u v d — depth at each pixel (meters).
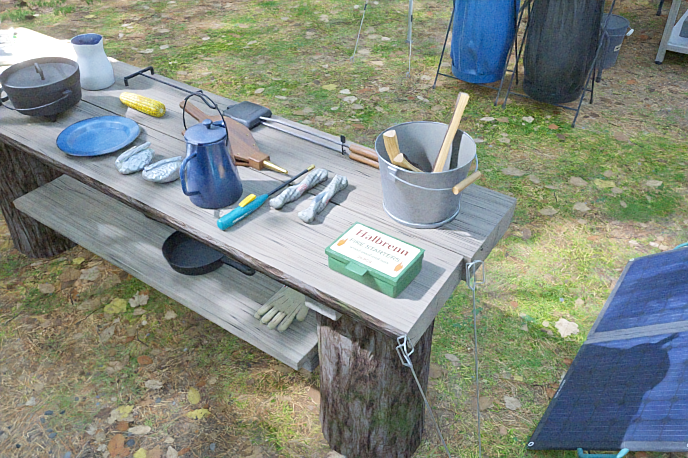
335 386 1.746
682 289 2.183
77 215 2.340
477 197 1.616
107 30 4.695
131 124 1.904
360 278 1.361
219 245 1.499
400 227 1.524
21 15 4.867
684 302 2.109
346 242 1.393
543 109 3.631
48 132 1.912
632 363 1.982
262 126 1.923
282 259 1.438
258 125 1.928
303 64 4.168
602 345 2.161
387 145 1.375
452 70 3.802
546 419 1.981
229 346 2.264
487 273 2.547
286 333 1.867
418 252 1.363
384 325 1.285
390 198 1.510
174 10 5.012
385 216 1.559
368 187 1.659
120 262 2.131
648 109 3.615
